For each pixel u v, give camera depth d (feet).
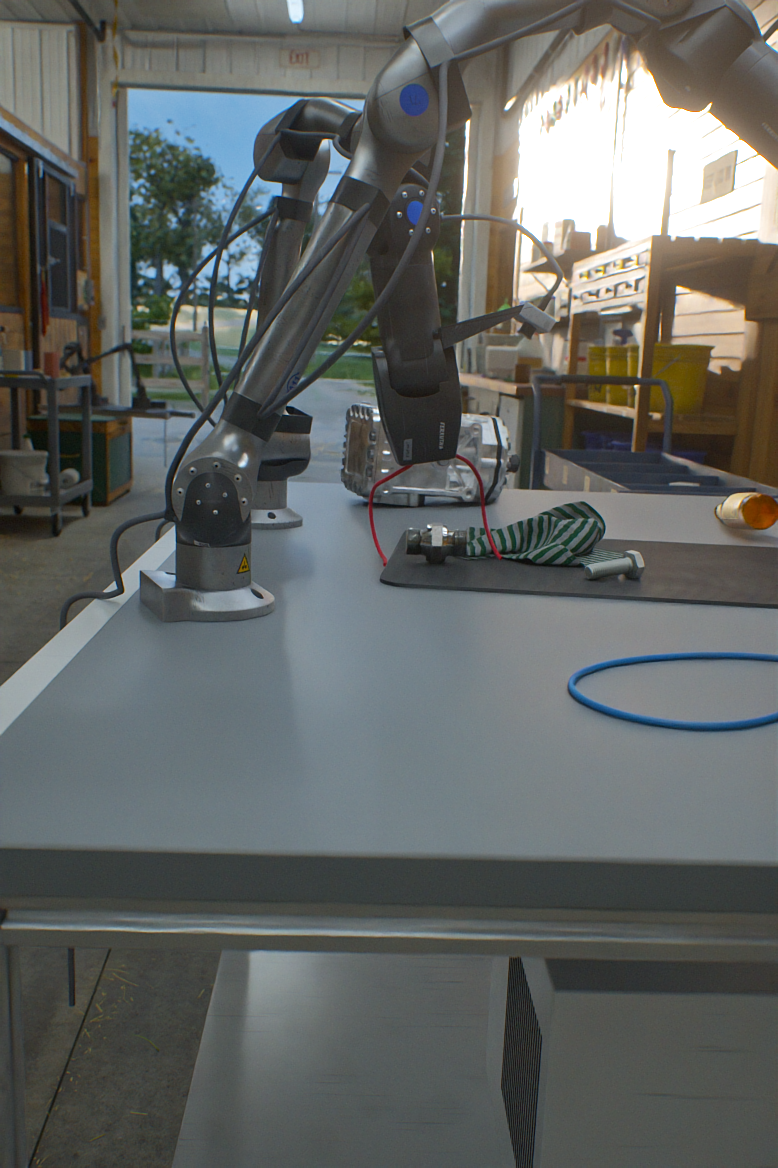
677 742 2.179
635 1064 2.889
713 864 1.662
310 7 28.361
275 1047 4.188
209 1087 3.948
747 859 1.672
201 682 2.454
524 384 17.429
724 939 1.730
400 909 1.702
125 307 32.859
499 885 1.661
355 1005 4.477
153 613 3.069
